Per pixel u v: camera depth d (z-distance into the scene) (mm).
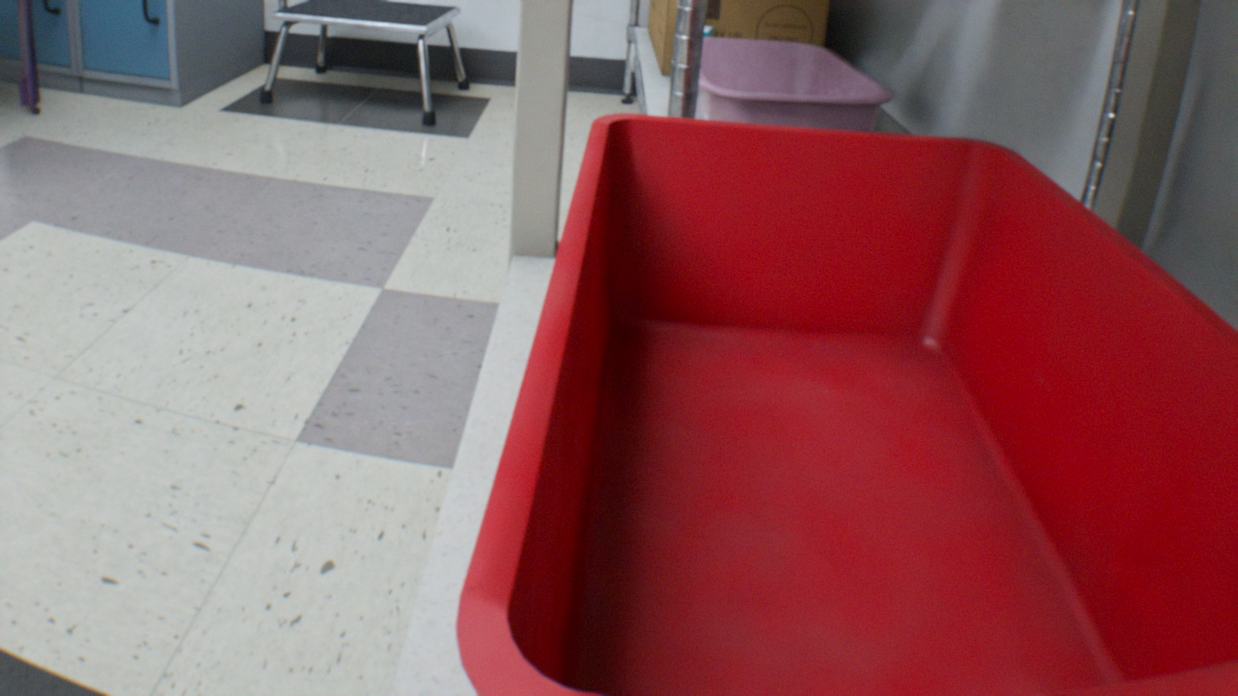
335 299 902
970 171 424
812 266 443
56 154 1243
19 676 334
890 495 305
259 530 523
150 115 1511
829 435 353
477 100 1811
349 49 1981
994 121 861
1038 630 215
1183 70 482
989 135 870
